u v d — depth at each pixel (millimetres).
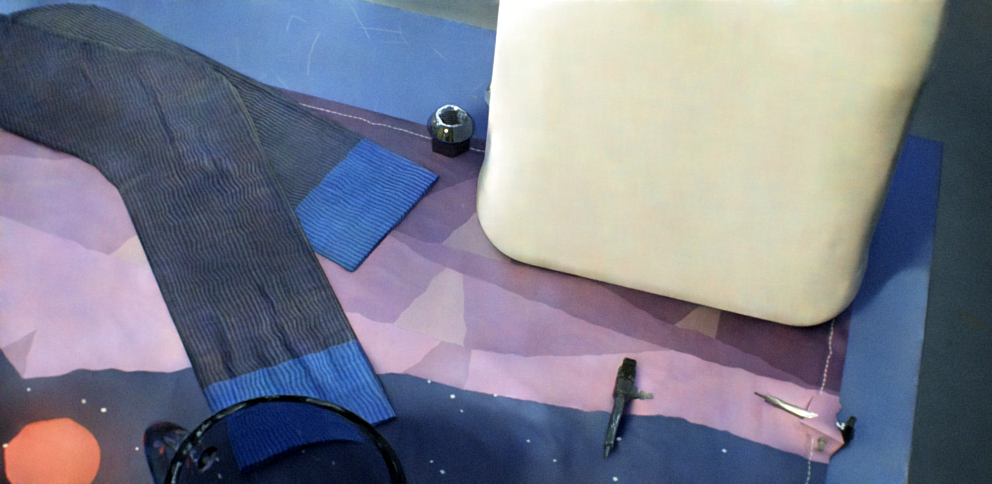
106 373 723
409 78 866
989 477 1725
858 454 725
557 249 751
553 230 742
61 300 749
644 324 766
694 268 738
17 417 703
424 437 714
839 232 703
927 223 825
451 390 732
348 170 812
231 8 894
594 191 718
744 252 722
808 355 760
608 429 718
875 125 655
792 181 685
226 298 753
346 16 896
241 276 762
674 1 633
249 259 769
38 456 691
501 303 768
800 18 625
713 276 738
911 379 756
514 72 687
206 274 761
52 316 742
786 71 643
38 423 702
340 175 810
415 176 813
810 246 710
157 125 818
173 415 711
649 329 764
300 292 758
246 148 812
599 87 674
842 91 643
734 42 640
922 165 853
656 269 744
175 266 763
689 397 739
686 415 733
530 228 745
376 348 745
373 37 886
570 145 702
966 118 2108
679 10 636
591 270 756
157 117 822
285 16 893
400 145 832
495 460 709
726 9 630
